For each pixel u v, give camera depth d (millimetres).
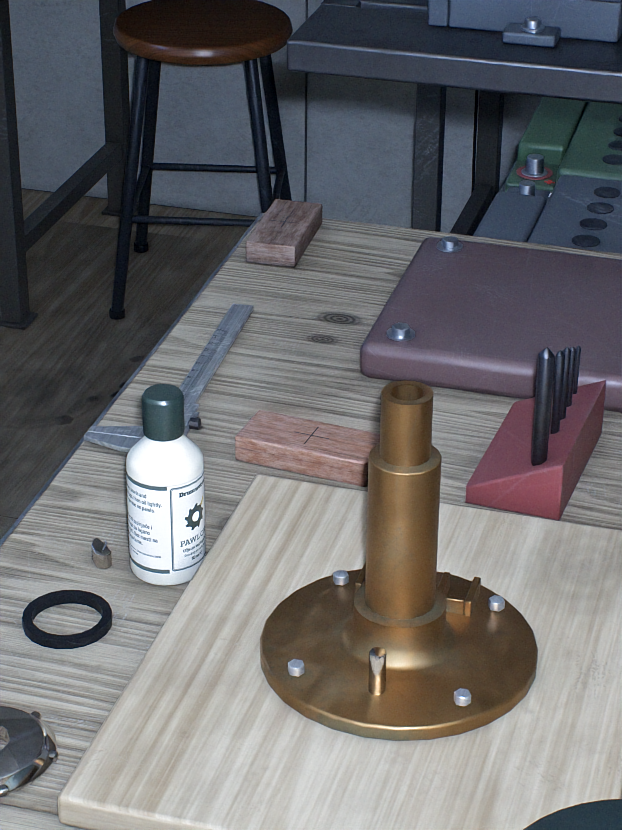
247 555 1135
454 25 1294
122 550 1171
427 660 1023
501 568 1125
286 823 931
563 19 1272
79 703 1041
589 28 1270
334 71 1274
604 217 1833
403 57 1257
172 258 3723
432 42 1270
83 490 1232
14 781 976
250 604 1091
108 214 3900
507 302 1411
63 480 1242
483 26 1289
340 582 1089
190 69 3794
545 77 1237
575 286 1435
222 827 929
